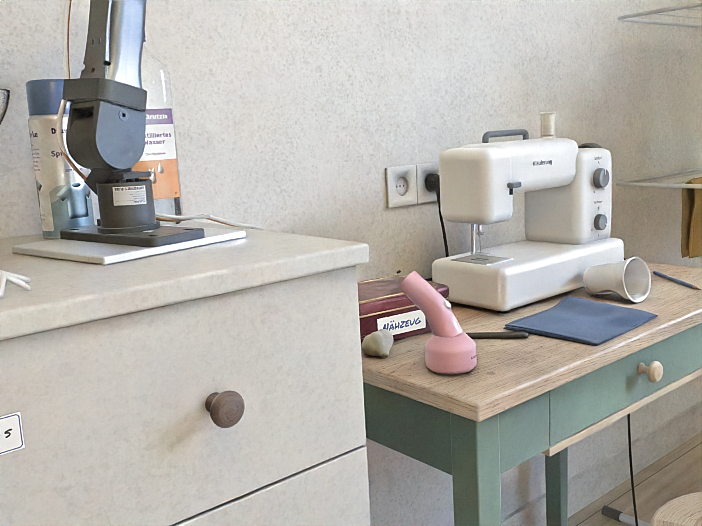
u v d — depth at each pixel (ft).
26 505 1.908
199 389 2.203
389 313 3.631
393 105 4.731
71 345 1.941
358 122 4.557
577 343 3.474
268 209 4.190
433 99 4.960
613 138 6.442
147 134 3.181
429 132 4.967
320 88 4.343
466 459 3.032
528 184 4.217
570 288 4.389
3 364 1.836
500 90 5.399
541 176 4.276
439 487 5.396
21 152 3.308
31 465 1.906
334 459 2.586
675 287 4.465
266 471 2.394
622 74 6.432
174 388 2.149
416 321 3.727
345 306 2.543
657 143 6.938
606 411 3.665
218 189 3.970
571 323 3.754
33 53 3.300
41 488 1.928
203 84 3.852
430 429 3.223
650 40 6.673
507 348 3.457
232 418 2.164
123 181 2.843
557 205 4.619
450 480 5.469
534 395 3.028
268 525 2.421
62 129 3.020
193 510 2.231
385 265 4.825
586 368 3.264
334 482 2.591
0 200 3.272
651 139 6.860
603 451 6.857
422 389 3.028
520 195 5.675
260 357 2.334
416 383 3.062
